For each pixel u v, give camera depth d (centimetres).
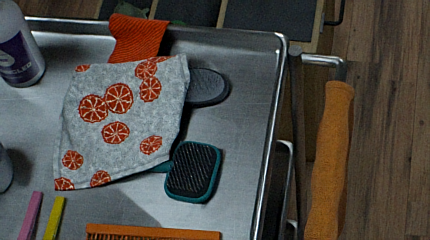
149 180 121.5
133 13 209.6
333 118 121.9
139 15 212.2
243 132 124.7
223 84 126.4
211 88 125.7
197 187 119.3
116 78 124.9
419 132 221.3
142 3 217.0
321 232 114.9
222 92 126.0
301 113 141.6
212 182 120.1
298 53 126.0
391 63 229.6
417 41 232.7
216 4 196.7
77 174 121.2
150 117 123.2
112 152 120.6
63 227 118.4
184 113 125.9
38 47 125.6
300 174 161.8
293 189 214.4
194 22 194.6
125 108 124.4
